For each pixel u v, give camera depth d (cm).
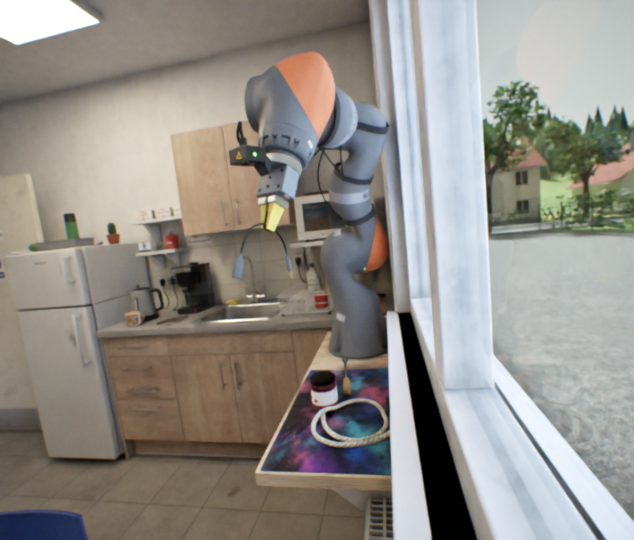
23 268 208.1
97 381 209.9
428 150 41.7
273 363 192.5
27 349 216.4
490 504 26.7
